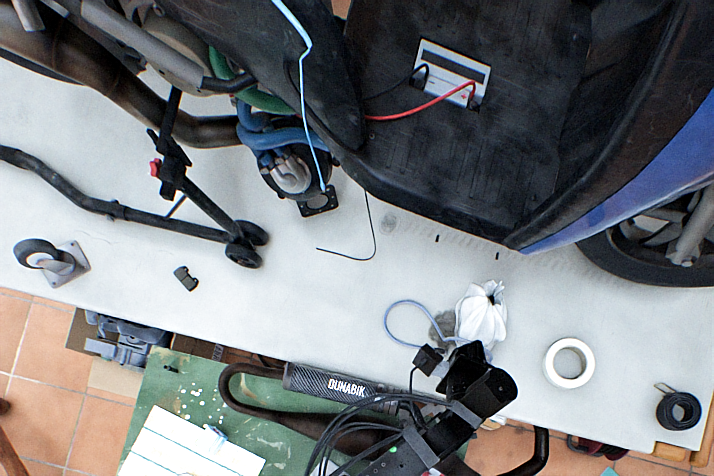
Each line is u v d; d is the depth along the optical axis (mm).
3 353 1790
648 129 424
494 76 678
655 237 894
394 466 660
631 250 943
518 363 1034
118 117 1049
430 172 661
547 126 692
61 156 1045
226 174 1046
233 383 1089
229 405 1016
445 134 666
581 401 1032
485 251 1043
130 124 1049
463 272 1041
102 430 1782
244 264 995
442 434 677
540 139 690
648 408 1032
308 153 787
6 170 1043
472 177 673
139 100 693
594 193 527
